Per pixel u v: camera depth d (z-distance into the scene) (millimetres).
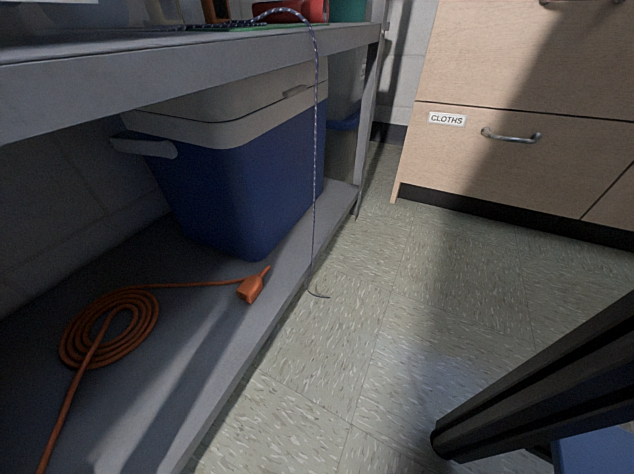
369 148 1272
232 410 430
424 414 422
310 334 531
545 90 531
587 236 721
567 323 541
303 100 469
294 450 389
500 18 498
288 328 542
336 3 689
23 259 454
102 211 545
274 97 390
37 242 463
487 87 570
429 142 697
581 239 733
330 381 462
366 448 390
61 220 485
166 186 478
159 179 473
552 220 737
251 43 206
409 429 407
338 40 343
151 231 610
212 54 177
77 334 403
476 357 490
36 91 107
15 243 437
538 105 550
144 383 355
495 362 483
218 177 385
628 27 437
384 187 981
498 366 477
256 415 424
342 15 707
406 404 433
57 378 361
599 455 207
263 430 408
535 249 712
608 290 604
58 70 111
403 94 1151
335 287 622
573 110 530
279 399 441
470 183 714
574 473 199
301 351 504
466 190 731
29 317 437
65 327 421
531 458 378
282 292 469
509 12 488
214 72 182
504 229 780
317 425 412
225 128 329
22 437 310
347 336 526
